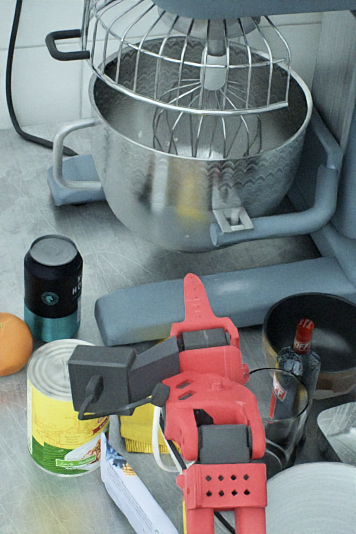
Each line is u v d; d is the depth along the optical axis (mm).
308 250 1463
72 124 1289
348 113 1322
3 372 1263
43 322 1297
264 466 847
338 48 1315
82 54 1214
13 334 1257
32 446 1192
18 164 1545
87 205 1496
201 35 1211
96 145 1305
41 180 1525
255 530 842
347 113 1322
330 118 1362
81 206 1493
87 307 1367
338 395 1296
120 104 1403
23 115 1621
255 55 1385
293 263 1373
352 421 1253
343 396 1296
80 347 890
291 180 1322
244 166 1245
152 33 1594
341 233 1393
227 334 921
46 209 1485
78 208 1490
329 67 1345
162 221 1296
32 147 1573
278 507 1135
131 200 1293
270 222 1271
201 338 918
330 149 1336
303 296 1316
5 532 1139
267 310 1331
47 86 1603
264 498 841
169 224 1296
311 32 1659
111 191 1315
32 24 1538
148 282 1403
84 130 1607
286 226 1273
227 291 1335
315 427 1261
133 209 1304
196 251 1341
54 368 1157
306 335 1141
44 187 1515
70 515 1159
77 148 1578
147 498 1112
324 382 1242
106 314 1313
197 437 848
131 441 1228
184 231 1302
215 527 1161
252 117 1427
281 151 1263
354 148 1338
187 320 934
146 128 1438
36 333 1311
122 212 1328
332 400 1290
